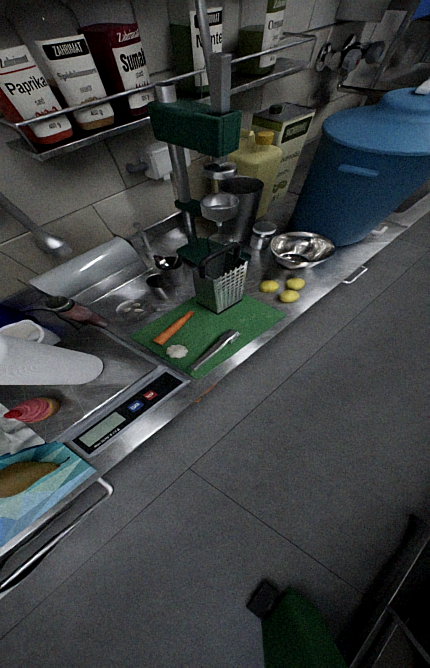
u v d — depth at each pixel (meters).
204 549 1.025
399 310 1.608
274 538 1.038
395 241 1.939
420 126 0.420
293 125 0.582
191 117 0.330
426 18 0.673
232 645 0.889
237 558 1.008
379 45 0.633
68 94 0.333
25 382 0.293
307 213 0.645
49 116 0.328
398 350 1.464
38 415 0.370
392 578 0.968
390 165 0.451
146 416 0.496
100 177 0.516
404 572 0.903
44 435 0.391
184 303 0.622
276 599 0.946
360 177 0.489
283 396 1.340
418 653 0.781
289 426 1.262
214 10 0.357
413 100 0.406
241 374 1.409
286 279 0.672
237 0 0.424
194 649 0.886
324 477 1.145
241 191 0.647
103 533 1.058
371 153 0.439
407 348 1.469
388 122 0.428
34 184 0.447
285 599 0.906
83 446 0.417
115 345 0.470
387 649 0.786
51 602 0.955
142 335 0.577
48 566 1.008
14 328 0.527
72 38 0.289
